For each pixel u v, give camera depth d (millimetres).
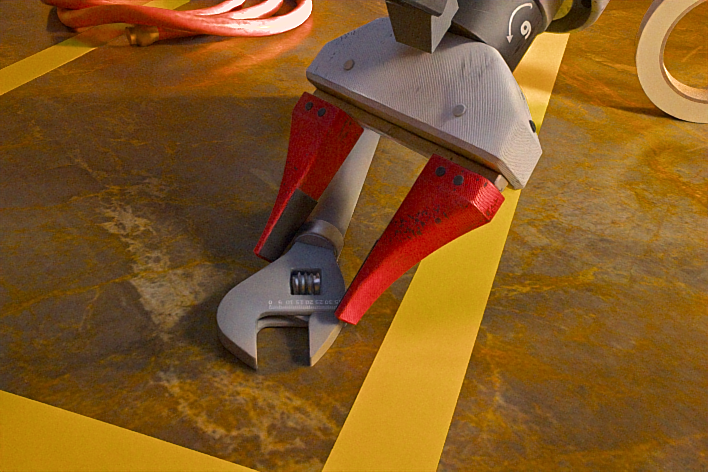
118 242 353
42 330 295
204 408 260
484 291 324
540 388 272
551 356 288
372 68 306
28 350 285
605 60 612
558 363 285
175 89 533
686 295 326
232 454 242
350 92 309
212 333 296
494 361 285
